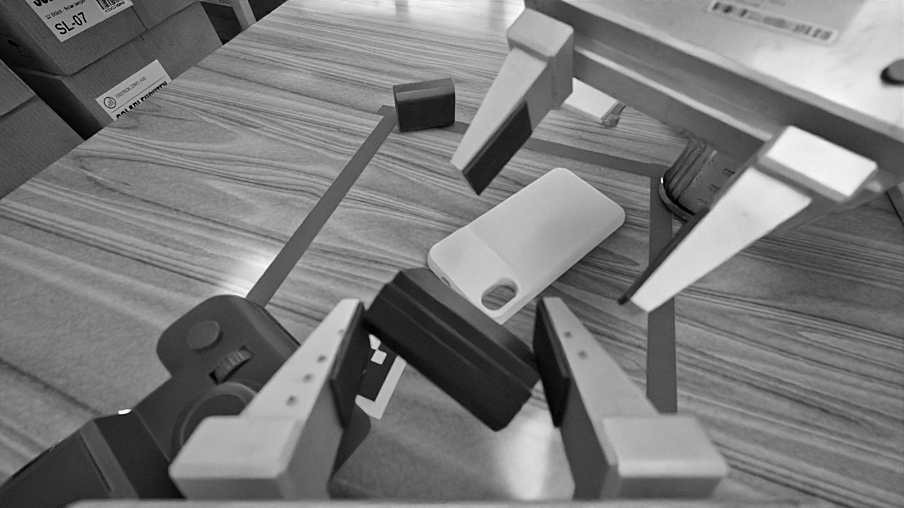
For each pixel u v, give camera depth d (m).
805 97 0.085
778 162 0.085
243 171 0.292
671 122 0.124
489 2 0.487
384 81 0.372
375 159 0.303
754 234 0.087
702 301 0.230
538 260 0.235
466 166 0.119
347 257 0.246
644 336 0.216
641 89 0.114
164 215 0.265
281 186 0.283
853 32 0.084
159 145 0.309
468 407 0.101
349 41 0.419
